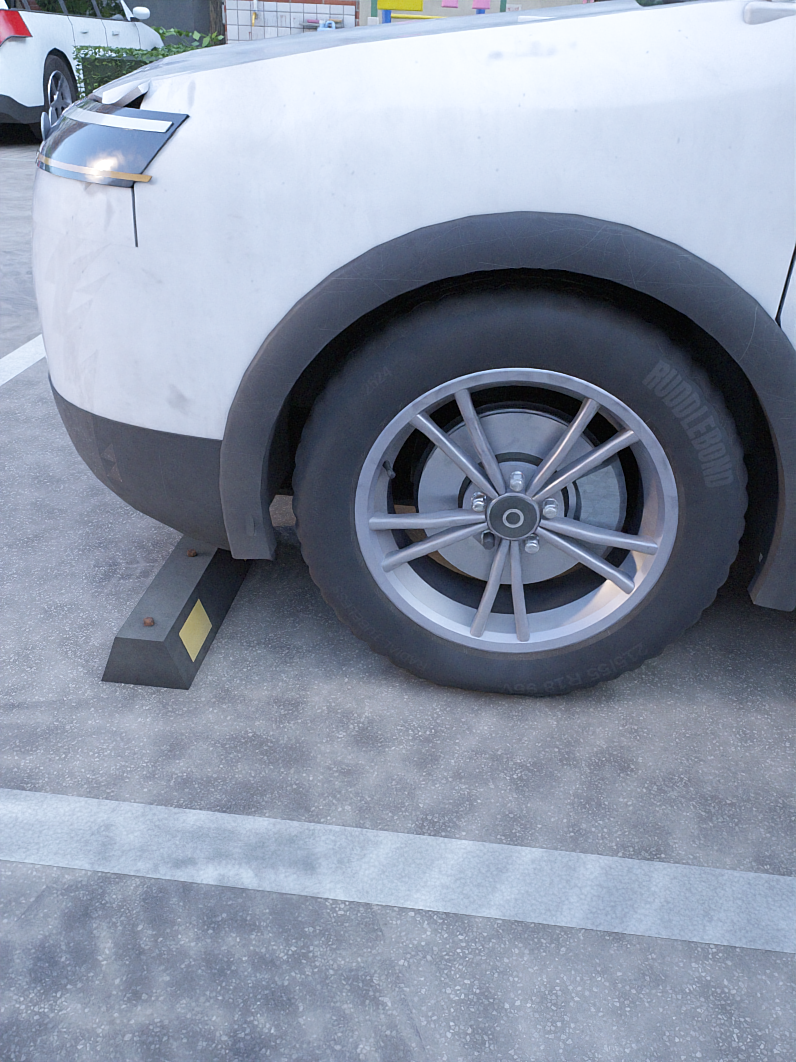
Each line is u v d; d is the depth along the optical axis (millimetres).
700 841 1257
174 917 1113
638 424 1262
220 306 1231
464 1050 982
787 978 1076
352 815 1272
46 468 2216
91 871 1168
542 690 1477
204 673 1538
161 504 1443
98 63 6854
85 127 1227
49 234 1313
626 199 1103
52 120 1422
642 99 1062
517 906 1148
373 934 1104
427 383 1262
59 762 1338
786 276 1172
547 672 1463
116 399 1358
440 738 1420
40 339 3110
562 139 1084
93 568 1819
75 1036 977
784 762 1405
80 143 1225
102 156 1200
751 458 1520
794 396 1202
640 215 1111
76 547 1889
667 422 1248
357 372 1264
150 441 1367
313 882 1167
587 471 1317
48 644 1590
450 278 1343
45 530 1946
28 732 1392
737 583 1875
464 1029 1003
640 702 1519
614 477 1356
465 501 1391
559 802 1310
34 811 1252
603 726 1462
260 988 1036
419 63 1086
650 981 1065
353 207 1142
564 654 1455
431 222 1140
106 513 2026
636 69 1060
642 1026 1015
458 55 1084
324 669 1561
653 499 1352
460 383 1261
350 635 1653
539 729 1448
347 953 1080
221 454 1337
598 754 1403
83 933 1088
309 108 1110
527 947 1098
